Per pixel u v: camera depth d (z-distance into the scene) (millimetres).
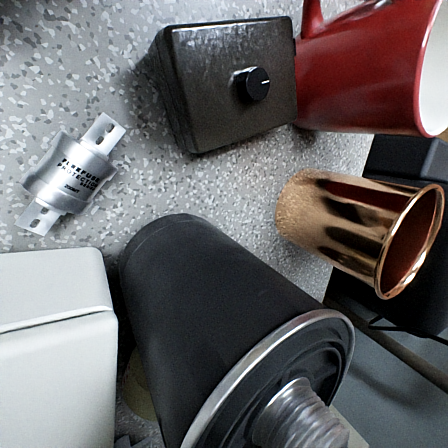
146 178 148
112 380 95
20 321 81
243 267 96
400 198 148
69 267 116
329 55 139
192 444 56
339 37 134
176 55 104
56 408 85
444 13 136
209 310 78
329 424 68
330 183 188
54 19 105
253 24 119
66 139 101
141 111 135
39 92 110
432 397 366
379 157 363
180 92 111
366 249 152
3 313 83
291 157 211
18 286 97
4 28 98
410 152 330
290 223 207
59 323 83
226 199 187
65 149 101
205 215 181
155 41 109
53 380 81
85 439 97
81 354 84
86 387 89
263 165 196
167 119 144
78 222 135
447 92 150
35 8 101
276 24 126
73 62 113
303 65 155
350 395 348
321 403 75
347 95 137
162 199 158
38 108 111
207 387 62
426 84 159
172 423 66
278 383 73
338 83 138
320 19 154
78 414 91
